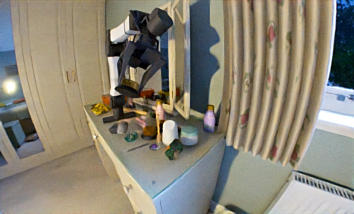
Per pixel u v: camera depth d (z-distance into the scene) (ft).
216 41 1.629
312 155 1.038
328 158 0.892
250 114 1.216
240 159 1.830
